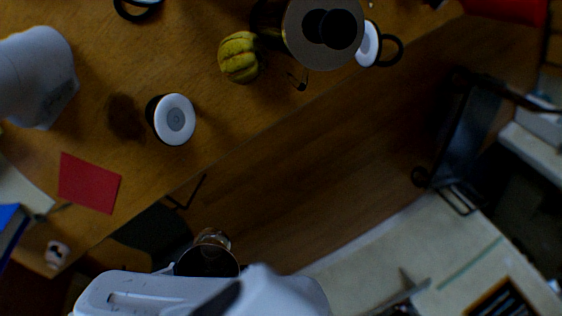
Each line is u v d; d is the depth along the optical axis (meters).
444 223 2.054
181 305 0.119
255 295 0.069
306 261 2.455
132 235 0.974
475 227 1.832
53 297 1.031
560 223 2.376
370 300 1.955
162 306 0.133
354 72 0.494
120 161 0.462
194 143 0.492
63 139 0.387
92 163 0.441
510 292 1.267
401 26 0.449
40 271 0.587
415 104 1.547
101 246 1.530
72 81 0.327
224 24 0.370
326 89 0.502
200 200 1.524
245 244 1.953
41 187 0.425
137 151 0.462
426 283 1.533
